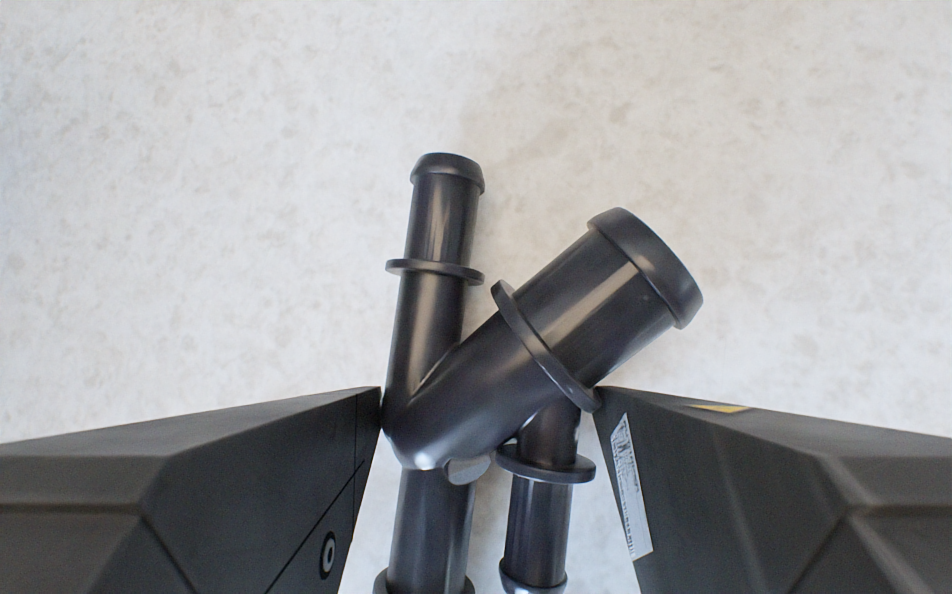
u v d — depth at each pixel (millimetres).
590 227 120
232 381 154
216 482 52
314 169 161
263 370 153
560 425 113
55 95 177
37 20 182
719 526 61
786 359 137
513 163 154
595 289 106
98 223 167
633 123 152
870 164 142
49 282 166
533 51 159
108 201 168
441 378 119
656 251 102
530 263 149
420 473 119
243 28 172
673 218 146
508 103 157
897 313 136
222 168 165
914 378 133
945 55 145
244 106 168
